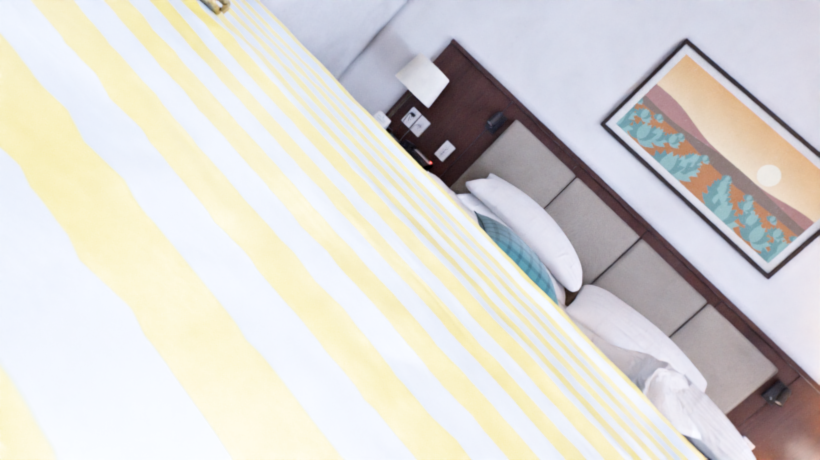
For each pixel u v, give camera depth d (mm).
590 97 3254
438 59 3446
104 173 161
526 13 3343
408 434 179
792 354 3001
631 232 3138
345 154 446
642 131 3173
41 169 140
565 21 3288
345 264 259
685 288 3068
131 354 115
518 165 3289
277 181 277
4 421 85
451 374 254
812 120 2976
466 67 3403
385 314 246
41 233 123
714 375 3029
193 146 228
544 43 3318
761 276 3037
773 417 2997
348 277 248
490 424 242
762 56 3034
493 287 507
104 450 95
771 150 3013
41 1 224
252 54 464
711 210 3086
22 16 202
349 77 3622
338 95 721
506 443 239
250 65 437
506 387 301
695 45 3094
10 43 178
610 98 3227
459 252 515
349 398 170
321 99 592
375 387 186
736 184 3055
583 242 3202
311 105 521
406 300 285
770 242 3015
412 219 466
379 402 181
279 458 126
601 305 2693
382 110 3567
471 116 3396
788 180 2993
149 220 160
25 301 105
